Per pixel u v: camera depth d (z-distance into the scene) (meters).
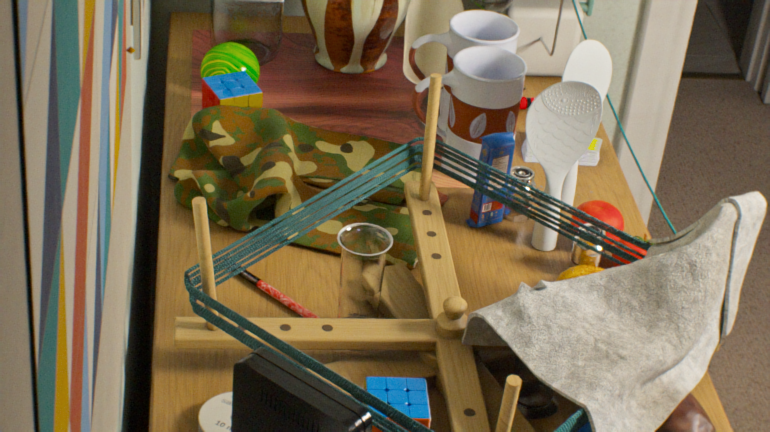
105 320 0.821
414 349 1.429
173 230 1.618
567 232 1.682
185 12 2.050
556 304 1.363
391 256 1.601
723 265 1.381
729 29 4.243
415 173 1.747
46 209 0.461
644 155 2.273
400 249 1.617
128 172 1.083
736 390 2.901
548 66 1.968
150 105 2.129
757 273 3.240
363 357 1.439
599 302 1.382
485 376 1.431
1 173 0.362
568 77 1.611
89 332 0.669
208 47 1.969
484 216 1.660
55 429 0.506
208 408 1.365
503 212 1.692
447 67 1.799
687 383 1.387
